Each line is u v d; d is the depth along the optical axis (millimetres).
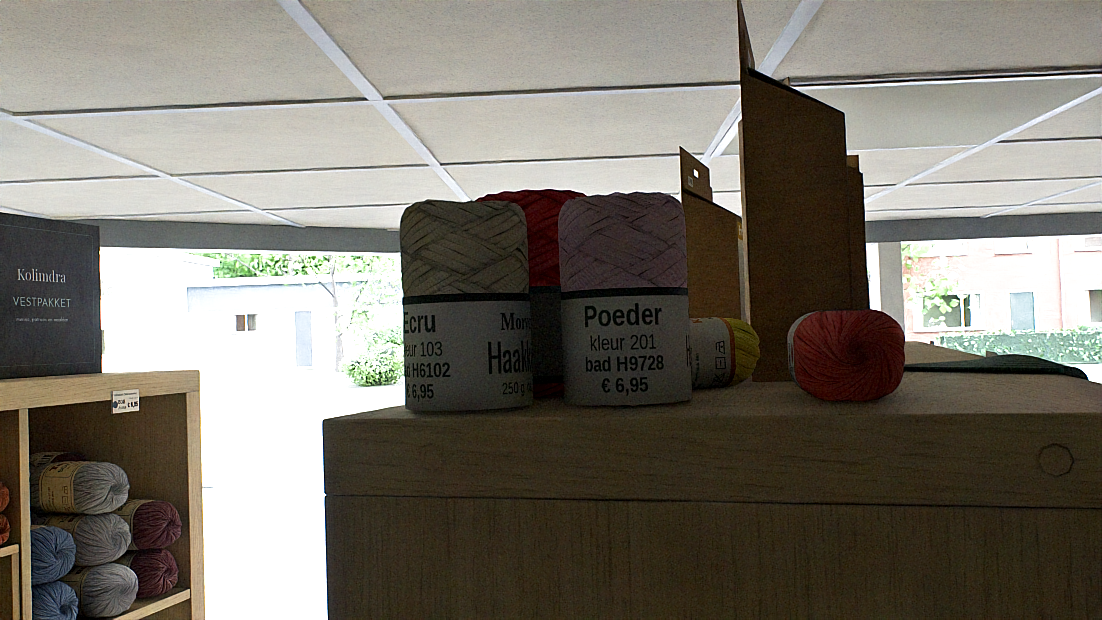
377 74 1473
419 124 1824
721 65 1488
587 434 446
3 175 2198
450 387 484
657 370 486
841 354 463
